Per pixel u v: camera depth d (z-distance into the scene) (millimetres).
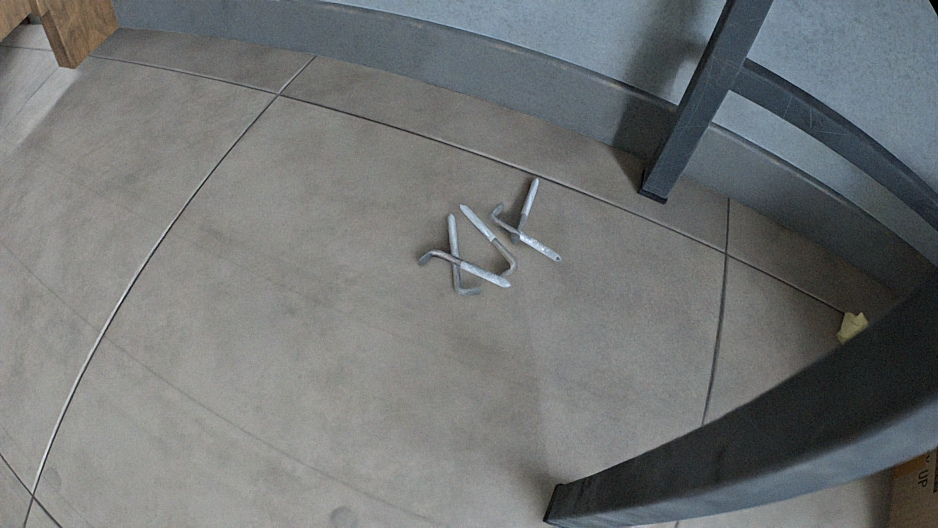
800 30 271
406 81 472
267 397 312
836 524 277
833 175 357
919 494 239
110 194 382
